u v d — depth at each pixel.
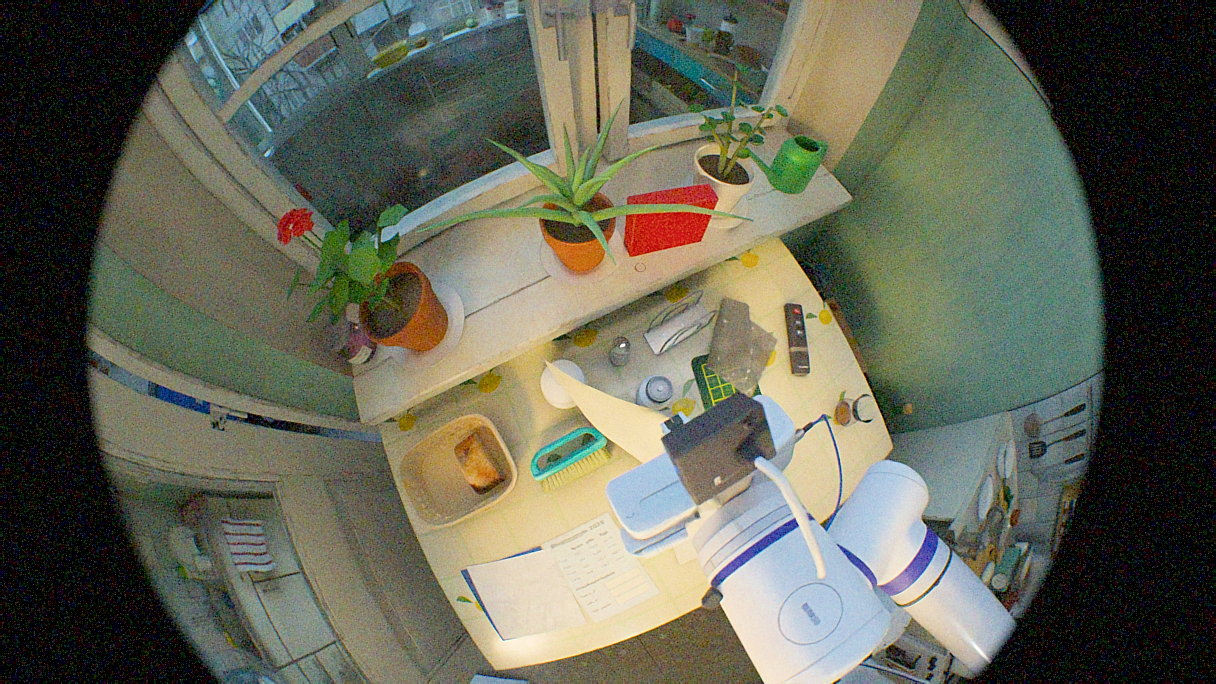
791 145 0.513
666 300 0.660
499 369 0.625
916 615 0.102
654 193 0.454
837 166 0.620
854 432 0.542
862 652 0.063
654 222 0.474
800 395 0.580
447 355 0.494
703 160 0.520
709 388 0.594
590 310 0.529
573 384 0.433
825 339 0.617
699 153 0.508
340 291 0.290
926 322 0.769
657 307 0.656
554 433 0.581
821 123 0.574
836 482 0.511
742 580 0.154
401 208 0.327
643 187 0.616
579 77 0.446
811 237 1.135
